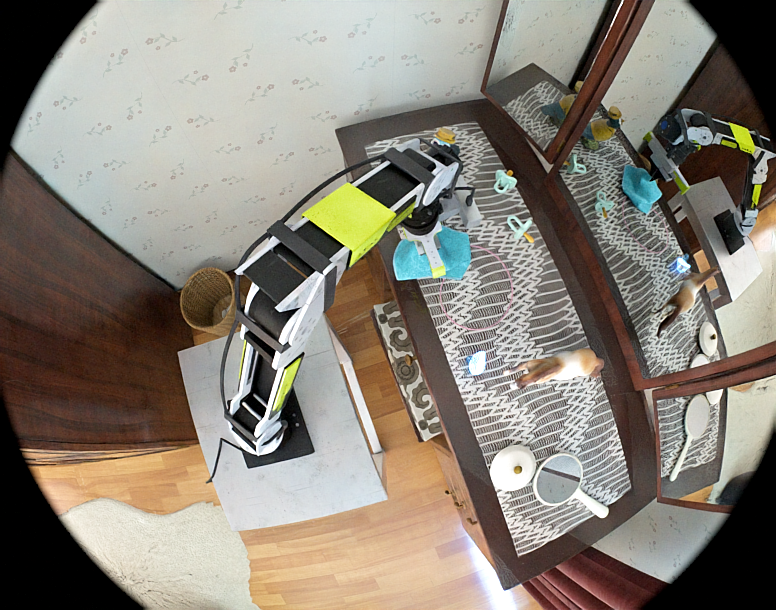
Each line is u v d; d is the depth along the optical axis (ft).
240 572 3.584
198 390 2.229
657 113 1.353
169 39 1.614
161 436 2.900
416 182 1.490
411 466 4.262
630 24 1.234
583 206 2.317
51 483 3.575
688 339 1.589
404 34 2.347
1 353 1.120
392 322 3.321
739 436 1.092
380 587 3.660
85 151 1.987
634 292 2.028
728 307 1.238
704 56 0.870
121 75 1.635
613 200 1.984
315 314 1.263
